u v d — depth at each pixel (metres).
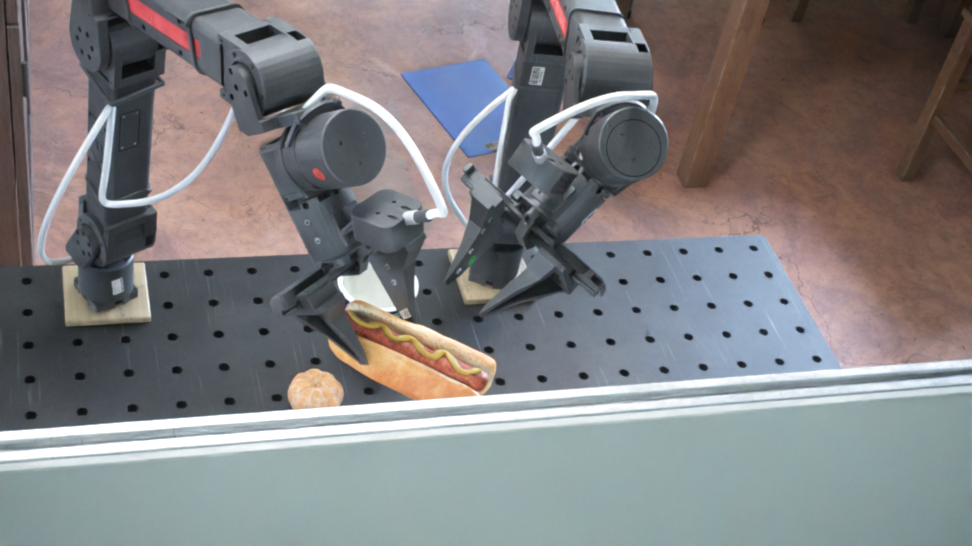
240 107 1.171
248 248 2.789
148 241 1.557
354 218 1.150
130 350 1.571
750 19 2.895
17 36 2.055
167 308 1.644
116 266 1.567
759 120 3.436
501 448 0.738
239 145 3.025
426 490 0.746
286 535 0.742
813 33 3.796
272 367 1.603
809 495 0.843
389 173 3.040
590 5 1.344
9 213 2.261
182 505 0.705
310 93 1.186
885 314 2.970
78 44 1.347
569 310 1.742
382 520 0.754
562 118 1.145
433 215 1.116
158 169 2.920
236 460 0.692
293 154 1.147
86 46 1.336
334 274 1.200
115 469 0.674
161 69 1.384
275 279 1.695
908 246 3.161
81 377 1.541
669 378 1.683
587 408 0.751
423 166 1.103
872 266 3.084
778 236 3.107
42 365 1.533
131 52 1.342
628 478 0.785
